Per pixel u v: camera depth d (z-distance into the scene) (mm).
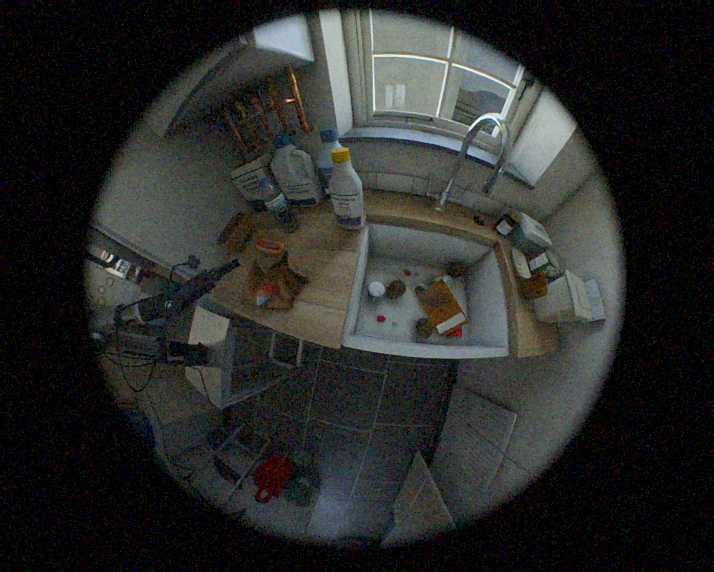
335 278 353
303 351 1089
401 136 289
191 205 236
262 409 850
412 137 287
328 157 303
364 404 872
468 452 273
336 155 205
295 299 339
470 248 439
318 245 401
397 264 641
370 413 832
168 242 191
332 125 276
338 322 309
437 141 279
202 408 562
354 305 375
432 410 774
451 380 820
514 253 321
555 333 182
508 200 313
